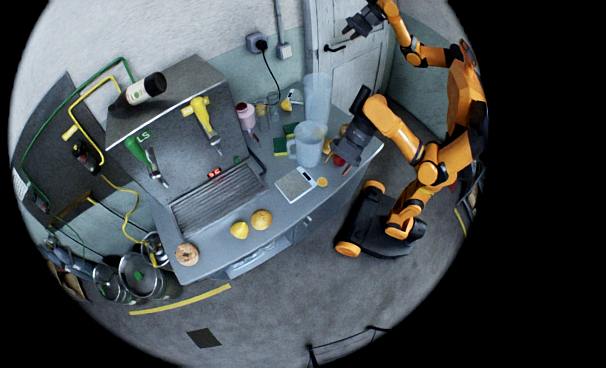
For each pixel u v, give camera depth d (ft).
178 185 2.347
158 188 2.195
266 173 2.626
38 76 1.173
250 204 2.376
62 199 2.262
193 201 2.437
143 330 2.552
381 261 3.343
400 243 3.068
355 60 4.182
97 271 3.076
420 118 5.731
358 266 3.496
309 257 4.029
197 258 1.945
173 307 3.408
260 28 2.741
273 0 2.514
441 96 4.241
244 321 3.085
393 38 5.002
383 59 4.932
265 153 2.841
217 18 2.329
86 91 1.881
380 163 5.215
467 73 0.744
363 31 2.003
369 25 1.864
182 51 2.382
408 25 4.195
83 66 1.676
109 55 1.839
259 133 3.106
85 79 1.788
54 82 1.454
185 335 2.706
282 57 3.158
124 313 2.925
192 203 2.486
